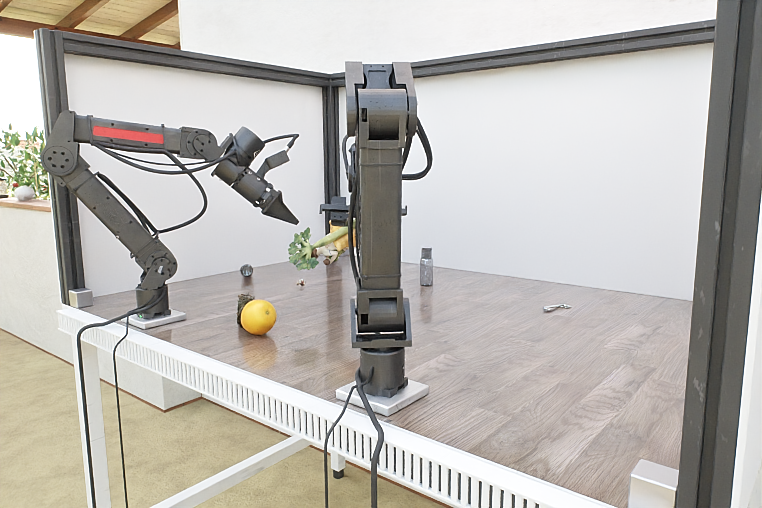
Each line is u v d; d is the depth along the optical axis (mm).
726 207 446
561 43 1355
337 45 1930
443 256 1697
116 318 1114
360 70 717
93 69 1310
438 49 1684
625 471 585
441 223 1687
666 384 809
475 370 868
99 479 1362
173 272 1130
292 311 1217
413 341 1009
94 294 1360
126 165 1391
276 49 2122
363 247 726
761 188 423
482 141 1566
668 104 1261
